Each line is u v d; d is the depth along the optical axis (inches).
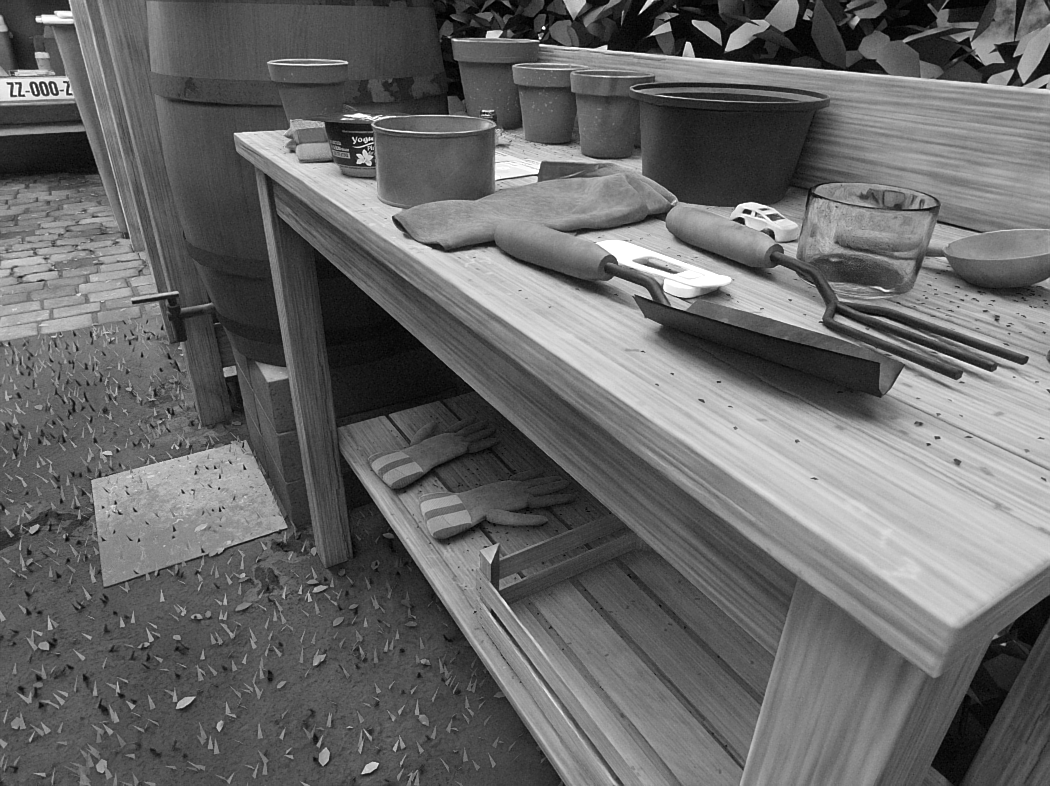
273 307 50.56
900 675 10.62
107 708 43.58
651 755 29.85
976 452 12.23
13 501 61.30
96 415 74.31
